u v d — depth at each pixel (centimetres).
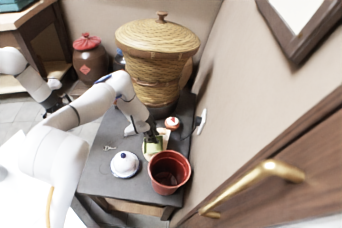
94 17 66.4
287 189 17.4
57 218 23.7
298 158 15.7
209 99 58.6
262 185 22.3
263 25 19.6
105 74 110.1
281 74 17.1
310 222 15.8
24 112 103.3
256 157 23.8
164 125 81.4
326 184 12.2
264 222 21.1
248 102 27.0
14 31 37.5
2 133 95.3
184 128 84.1
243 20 28.7
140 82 55.6
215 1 60.3
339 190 10.9
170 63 47.0
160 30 36.0
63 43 77.5
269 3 13.5
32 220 58.9
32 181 60.5
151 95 63.5
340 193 10.8
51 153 18.2
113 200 106.3
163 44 38.0
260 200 22.5
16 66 21.6
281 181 18.5
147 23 34.9
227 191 22.1
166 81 57.4
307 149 14.4
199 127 64.9
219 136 41.9
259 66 22.7
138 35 35.3
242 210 27.2
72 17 61.7
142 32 35.1
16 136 58.8
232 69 36.2
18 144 59.1
